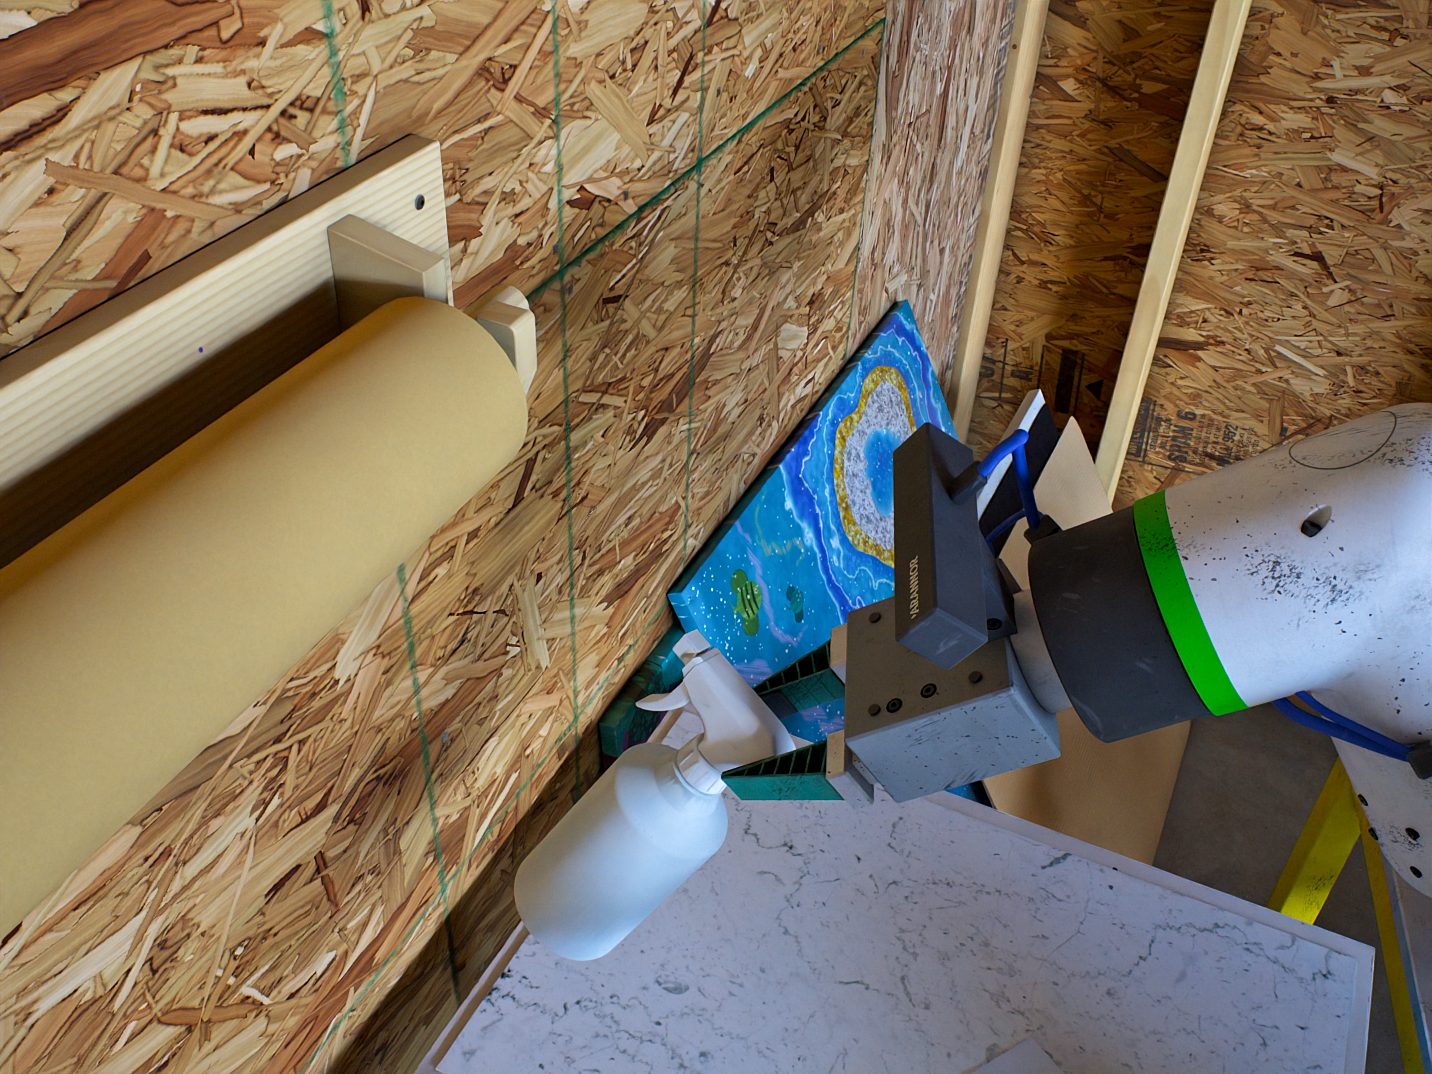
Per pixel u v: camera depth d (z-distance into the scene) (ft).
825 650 2.323
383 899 2.957
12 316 1.612
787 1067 2.944
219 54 1.791
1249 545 1.786
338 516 1.648
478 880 3.409
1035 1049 2.999
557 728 3.595
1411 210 6.286
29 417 1.602
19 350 1.630
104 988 2.151
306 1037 2.819
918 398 5.581
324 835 2.644
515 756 3.393
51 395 1.623
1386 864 3.595
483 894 3.465
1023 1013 3.072
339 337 1.886
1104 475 7.255
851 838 3.460
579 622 3.518
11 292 1.600
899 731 2.023
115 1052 2.227
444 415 1.819
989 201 6.685
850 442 5.042
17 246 1.589
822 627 4.712
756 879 3.345
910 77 4.857
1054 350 7.484
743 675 4.267
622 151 2.951
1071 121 6.749
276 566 1.564
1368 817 2.009
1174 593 1.825
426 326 1.882
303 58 1.941
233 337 1.890
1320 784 7.119
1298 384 6.983
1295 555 1.754
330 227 2.006
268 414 1.684
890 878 3.363
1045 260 7.216
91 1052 2.168
